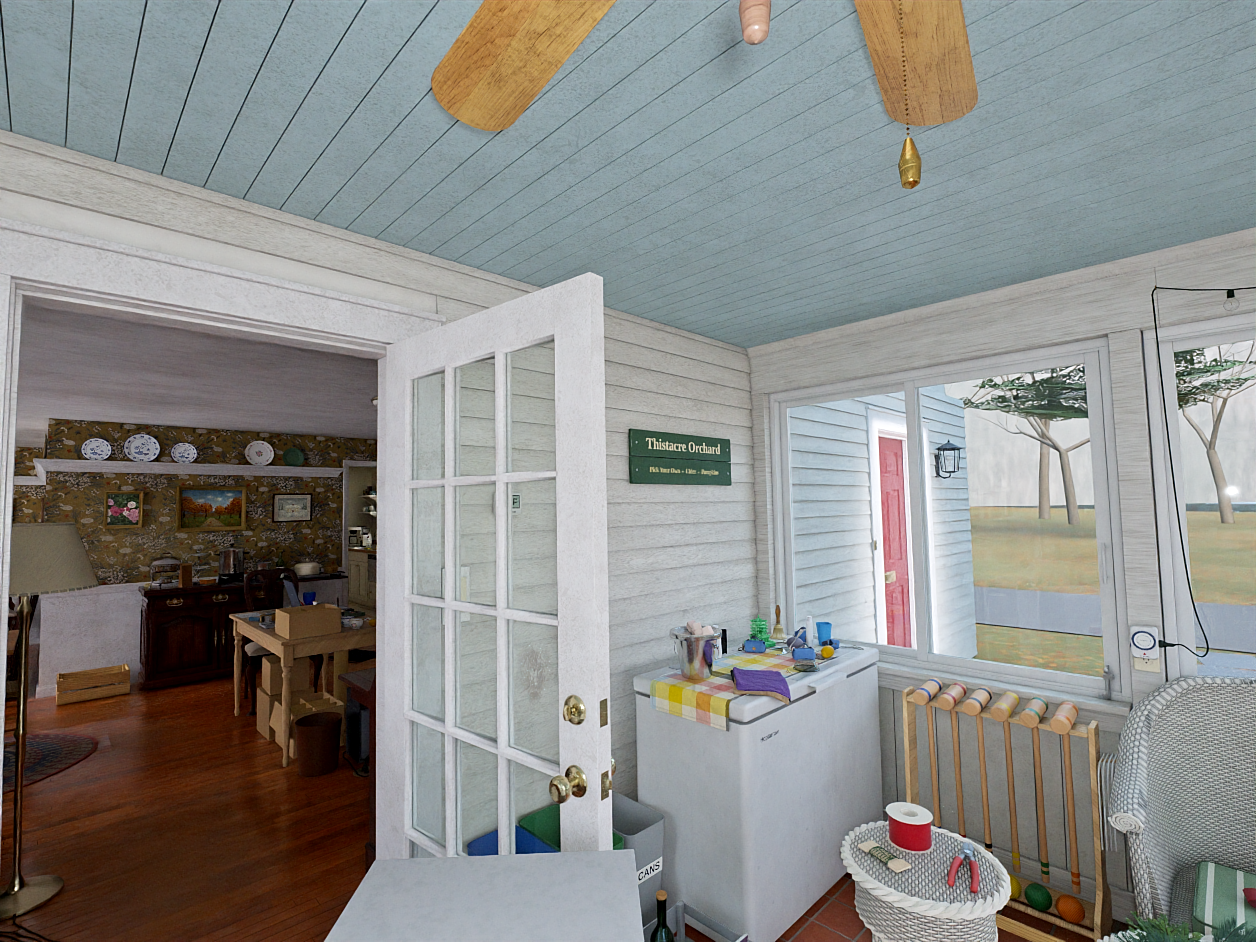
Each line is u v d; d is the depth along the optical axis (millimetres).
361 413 5140
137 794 3173
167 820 2898
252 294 1595
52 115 1243
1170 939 1296
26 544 2259
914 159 474
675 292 2380
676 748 2125
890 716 2682
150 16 1002
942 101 911
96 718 4382
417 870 1058
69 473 5116
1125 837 2083
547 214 1725
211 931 2116
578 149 1414
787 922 2027
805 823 2142
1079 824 2178
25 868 2501
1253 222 1834
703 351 2993
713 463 2956
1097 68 1167
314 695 4082
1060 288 2268
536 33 769
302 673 4096
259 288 1608
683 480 2788
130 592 5357
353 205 1650
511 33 775
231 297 1560
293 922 2161
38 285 1321
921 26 767
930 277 2261
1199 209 1748
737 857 1926
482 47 802
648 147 1411
